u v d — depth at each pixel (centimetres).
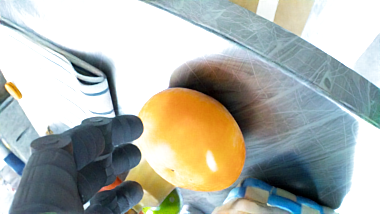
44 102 34.2
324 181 16.4
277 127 15.1
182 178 14.8
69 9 16.8
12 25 23.3
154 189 22.3
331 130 13.0
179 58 15.1
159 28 14.1
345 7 61.6
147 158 15.9
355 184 14.9
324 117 12.6
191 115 13.4
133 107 22.3
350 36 66.8
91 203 10.7
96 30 17.0
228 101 15.7
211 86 15.5
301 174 17.2
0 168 270.7
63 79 24.4
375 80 88.7
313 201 17.9
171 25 13.6
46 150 6.7
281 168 17.9
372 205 15.4
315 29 72.2
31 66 27.2
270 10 57.2
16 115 188.9
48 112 38.9
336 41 70.8
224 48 13.0
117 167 11.3
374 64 84.5
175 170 14.5
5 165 256.4
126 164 11.6
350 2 59.6
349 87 12.6
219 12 14.0
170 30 13.9
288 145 15.8
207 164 13.3
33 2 18.4
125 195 11.5
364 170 13.5
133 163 12.0
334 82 12.5
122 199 11.3
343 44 70.0
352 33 65.7
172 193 28.9
